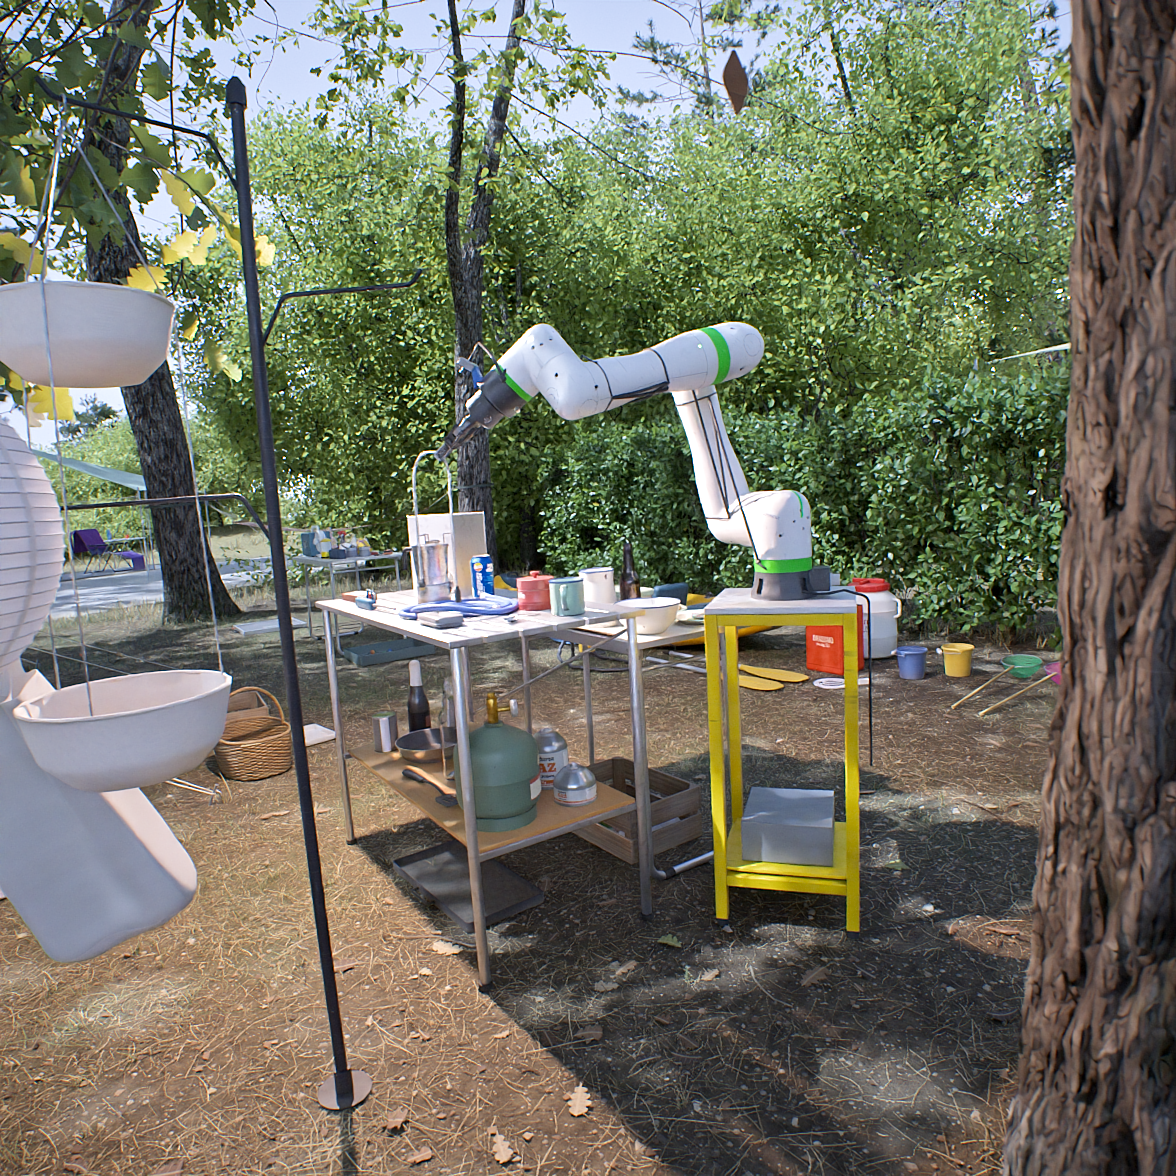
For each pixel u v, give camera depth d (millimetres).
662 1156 1222
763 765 2965
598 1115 1317
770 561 1826
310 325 10319
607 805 1880
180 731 1043
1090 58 541
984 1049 1400
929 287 8392
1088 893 578
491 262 8651
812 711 3614
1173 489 480
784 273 8510
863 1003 1560
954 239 8140
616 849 2281
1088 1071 575
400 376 10893
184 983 1755
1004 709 3434
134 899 1248
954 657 4006
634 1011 1591
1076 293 602
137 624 8121
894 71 8788
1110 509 542
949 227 8535
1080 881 584
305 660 5612
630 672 1858
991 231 9384
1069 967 600
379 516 11909
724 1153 1219
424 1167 1225
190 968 1822
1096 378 556
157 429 7730
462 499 8801
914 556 5030
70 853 1239
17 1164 1239
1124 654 533
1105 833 566
